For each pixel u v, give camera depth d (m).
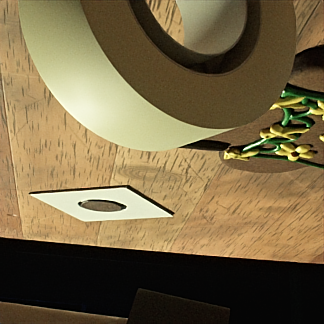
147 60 0.157
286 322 2.988
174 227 0.468
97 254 4.695
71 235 0.501
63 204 0.432
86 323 0.078
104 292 5.865
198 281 4.593
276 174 0.370
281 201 0.409
